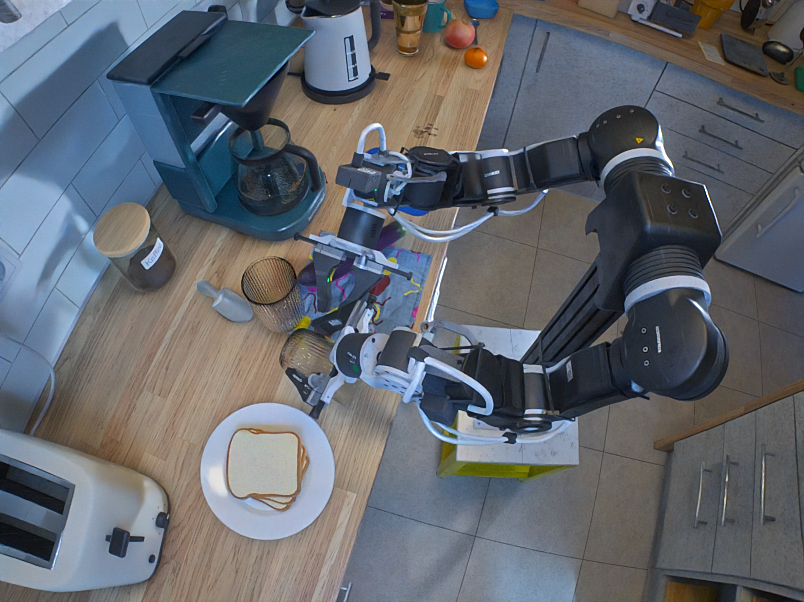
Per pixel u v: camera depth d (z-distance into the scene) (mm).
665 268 439
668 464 1474
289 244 797
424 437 1544
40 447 441
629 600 1278
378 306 746
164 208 832
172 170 694
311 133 926
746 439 999
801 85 1149
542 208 2007
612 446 1533
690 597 1117
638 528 1395
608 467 1498
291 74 1016
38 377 648
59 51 509
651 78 1333
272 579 556
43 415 634
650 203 444
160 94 534
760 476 895
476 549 1376
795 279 1757
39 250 595
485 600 1298
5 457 428
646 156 505
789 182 1365
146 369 685
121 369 683
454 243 1904
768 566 773
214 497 587
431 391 513
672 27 1210
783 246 1628
